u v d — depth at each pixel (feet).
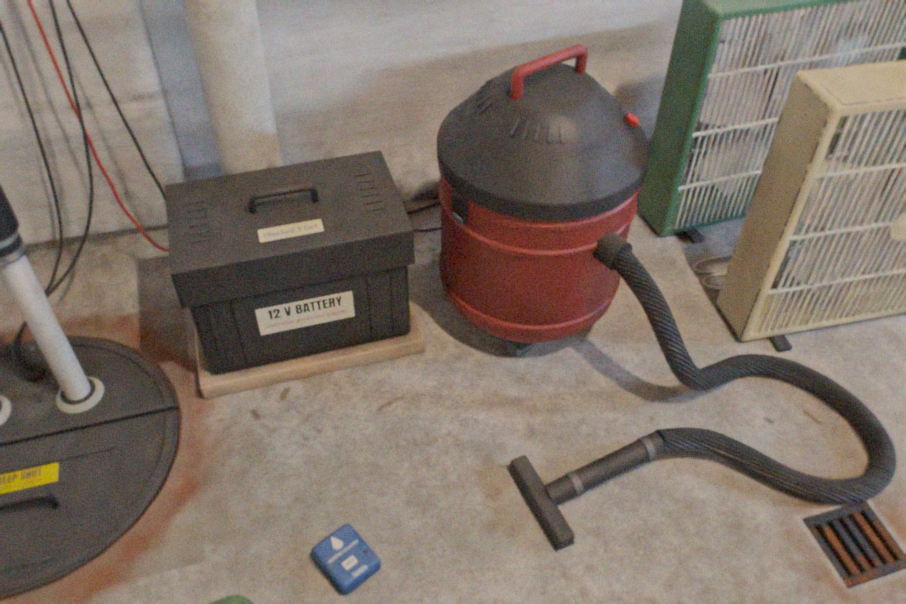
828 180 4.153
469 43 5.152
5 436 4.247
